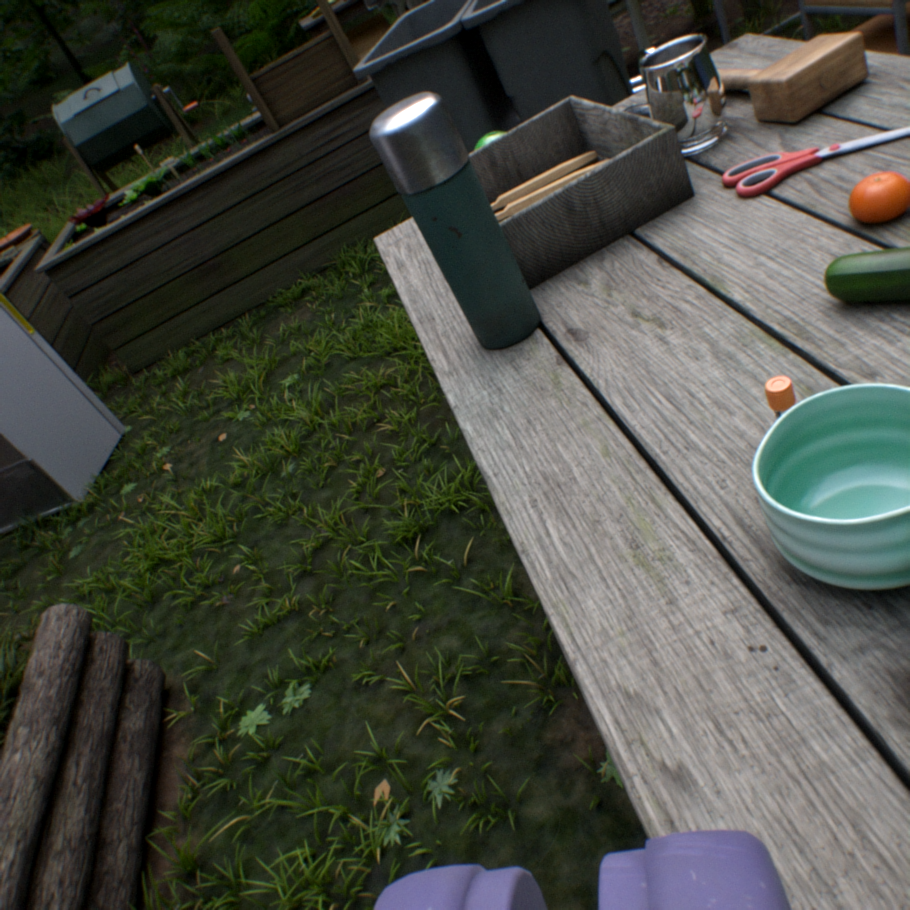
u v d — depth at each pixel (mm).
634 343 758
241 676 1782
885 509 489
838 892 361
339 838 1345
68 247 3412
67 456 2817
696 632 493
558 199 887
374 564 1838
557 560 590
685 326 743
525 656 1479
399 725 1487
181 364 3331
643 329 769
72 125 4897
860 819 379
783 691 441
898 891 351
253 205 3369
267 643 1828
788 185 855
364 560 1901
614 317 808
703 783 423
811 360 642
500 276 808
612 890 50
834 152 850
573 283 900
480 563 1720
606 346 775
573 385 750
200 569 2175
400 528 1868
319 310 3243
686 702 462
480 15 1678
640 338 760
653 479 610
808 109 944
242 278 3527
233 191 3321
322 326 3103
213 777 1593
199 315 3566
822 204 797
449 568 1751
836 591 473
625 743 459
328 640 1747
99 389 3612
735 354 680
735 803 408
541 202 884
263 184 3333
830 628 457
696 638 490
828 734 414
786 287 720
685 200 930
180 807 1537
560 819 1218
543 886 1156
